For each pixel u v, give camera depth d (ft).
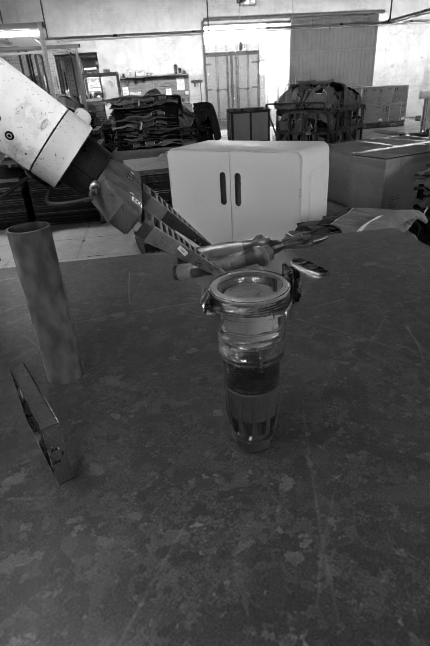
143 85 39.447
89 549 1.236
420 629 1.012
